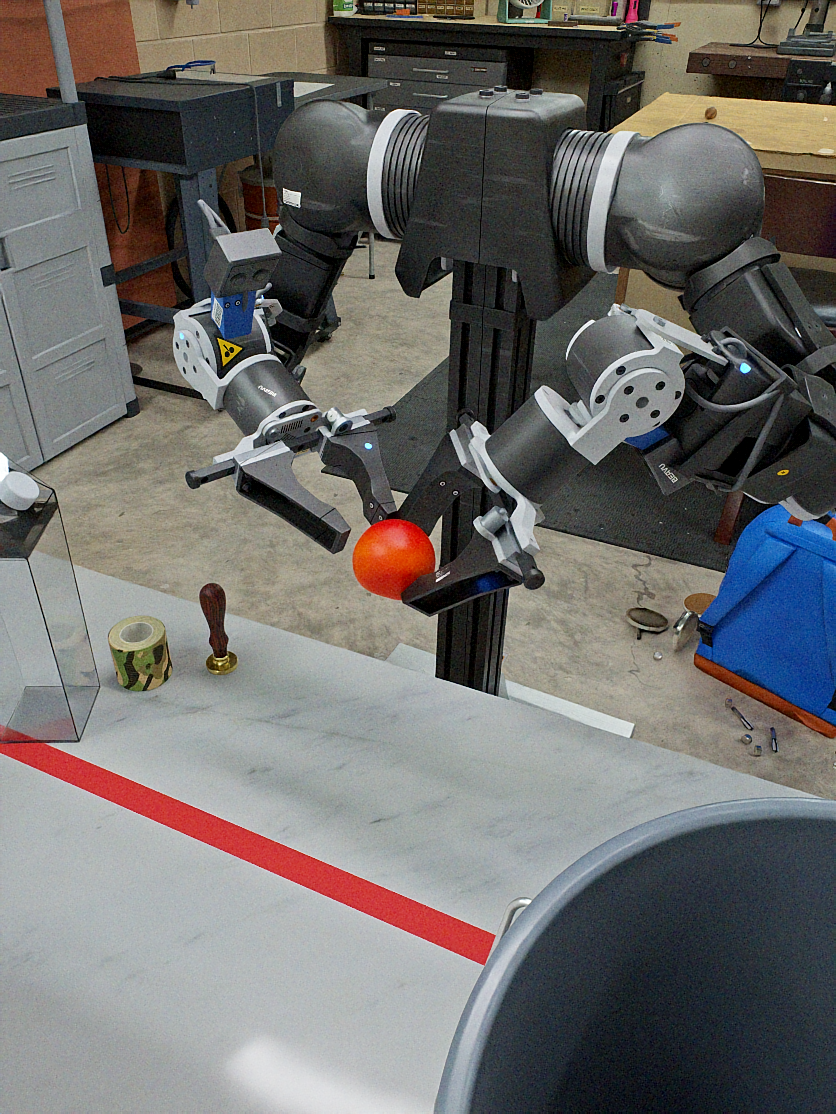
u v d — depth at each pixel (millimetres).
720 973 407
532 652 2013
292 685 812
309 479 2650
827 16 3983
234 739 756
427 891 637
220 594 778
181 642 860
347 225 750
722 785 723
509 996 303
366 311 3886
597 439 516
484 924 616
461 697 803
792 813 362
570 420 534
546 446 525
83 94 2615
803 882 377
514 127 636
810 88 3579
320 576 2242
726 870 371
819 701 1786
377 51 4300
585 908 338
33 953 593
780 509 1728
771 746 1785
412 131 701
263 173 3577
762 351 620
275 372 639
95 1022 556
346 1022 558
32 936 603
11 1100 517
